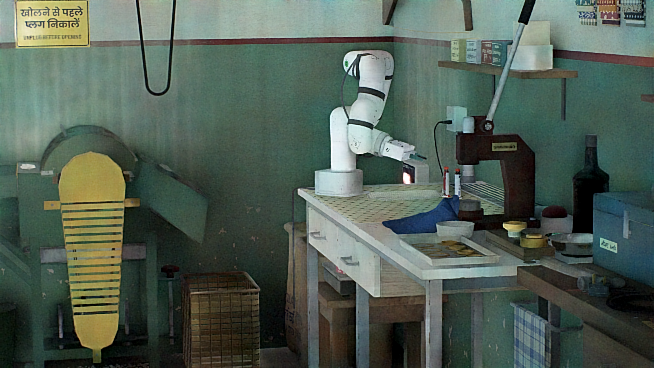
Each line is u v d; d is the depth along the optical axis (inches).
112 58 236.79
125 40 236.88
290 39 242.26
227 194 243.12
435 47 220.65
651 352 104.17
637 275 124.54
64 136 223.48
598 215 131.67
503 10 188.53
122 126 238.37
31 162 231.43
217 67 240.37
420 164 204.86
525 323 126.67
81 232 215.92
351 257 167.57
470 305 207.30
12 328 224.23
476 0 199.73
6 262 217.65
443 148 218.24
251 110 242.31
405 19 237.63
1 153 234.98
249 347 226.54
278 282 246.57
